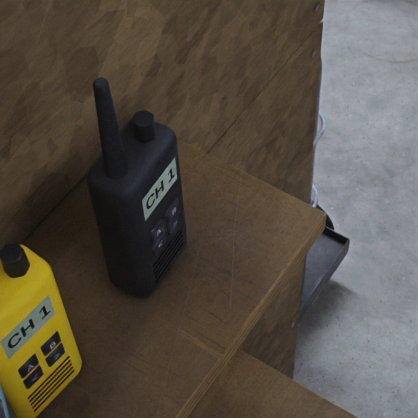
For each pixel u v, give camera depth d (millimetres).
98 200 516
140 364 564
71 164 635
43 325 492
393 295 2138
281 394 1032
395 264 2189
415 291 2142
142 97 679
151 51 659
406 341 2065
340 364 2039
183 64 711
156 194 528
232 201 636
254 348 1282
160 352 569
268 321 1281
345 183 2341
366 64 2592
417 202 2296
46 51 550
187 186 645
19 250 462
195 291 594
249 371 1051
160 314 585
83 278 603
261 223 624
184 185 646
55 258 614
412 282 2157
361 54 2617
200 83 753
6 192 582
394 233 2243
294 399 1028
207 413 1022
